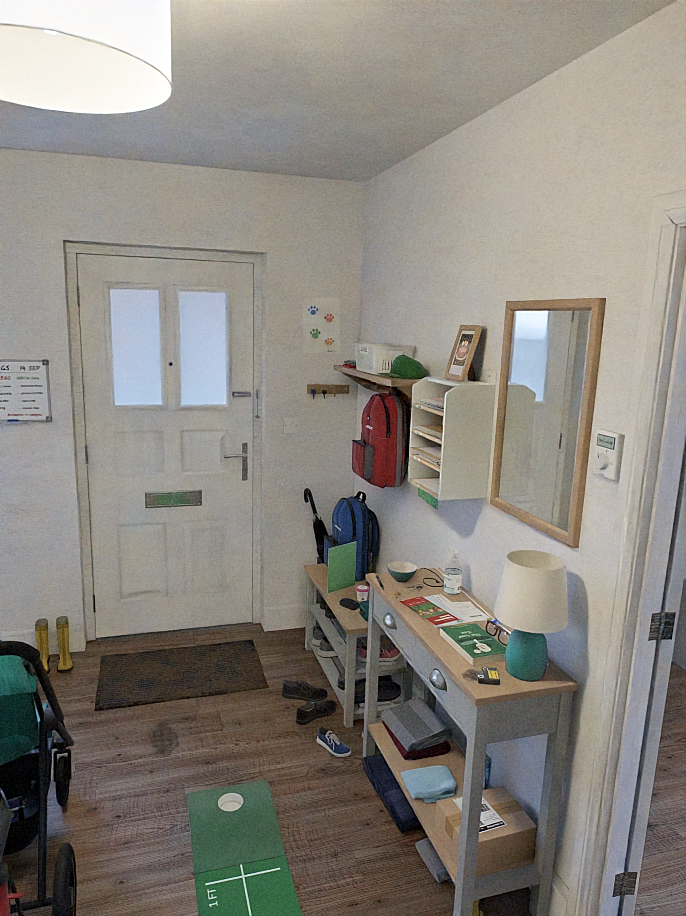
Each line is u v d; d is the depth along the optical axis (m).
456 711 1.891
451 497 2.280
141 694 3.111
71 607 3.460
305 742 2.809
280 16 1.586
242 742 2.796
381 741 2.559
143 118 2.443
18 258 3.053
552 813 1.923
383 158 2.928
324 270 3.472
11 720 1.894
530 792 2.117
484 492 2.314
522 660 1.816
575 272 1.817
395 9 1.533
